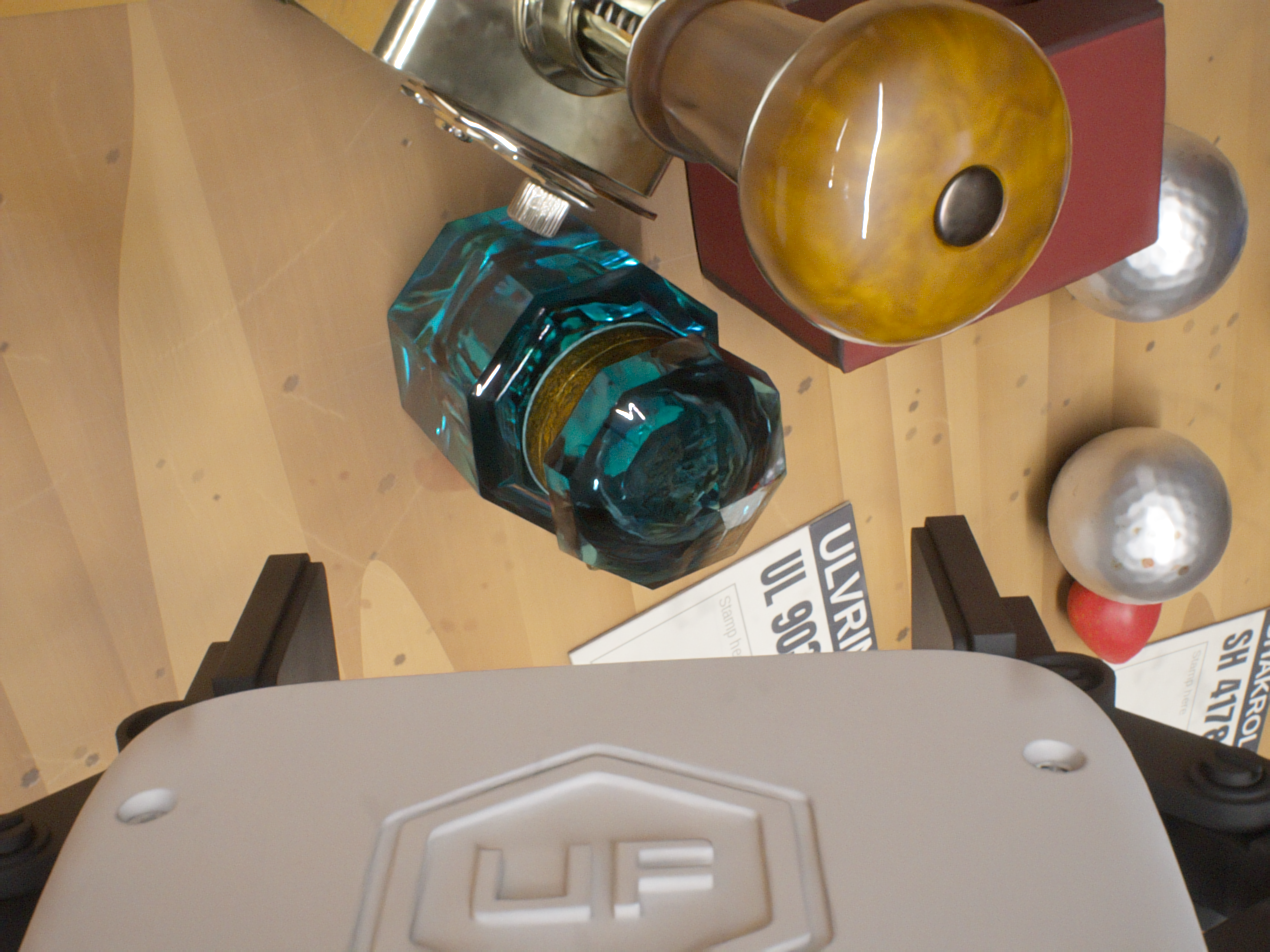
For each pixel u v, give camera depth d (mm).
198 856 161
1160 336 455
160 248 320
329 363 346
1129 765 170
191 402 336
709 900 150
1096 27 332
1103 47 334
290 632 232
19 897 198
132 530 342
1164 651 512
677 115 236
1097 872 152
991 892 148
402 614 381
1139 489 428
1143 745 206
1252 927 177
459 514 376
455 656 392
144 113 308
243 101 315
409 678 188
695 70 231
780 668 185
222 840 163
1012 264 213
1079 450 447
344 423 353
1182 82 420
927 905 147
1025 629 235
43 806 209
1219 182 386
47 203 306
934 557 241
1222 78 425
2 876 197
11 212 304
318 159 326
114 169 309
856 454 423
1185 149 387
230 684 218
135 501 339
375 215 337
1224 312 462
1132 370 456
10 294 310
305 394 346
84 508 335
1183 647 516
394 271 344
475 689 185
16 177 302
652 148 286
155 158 312
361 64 322
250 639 227
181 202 318
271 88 316
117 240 315
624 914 148
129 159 310
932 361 421
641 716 177
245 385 339
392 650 384
